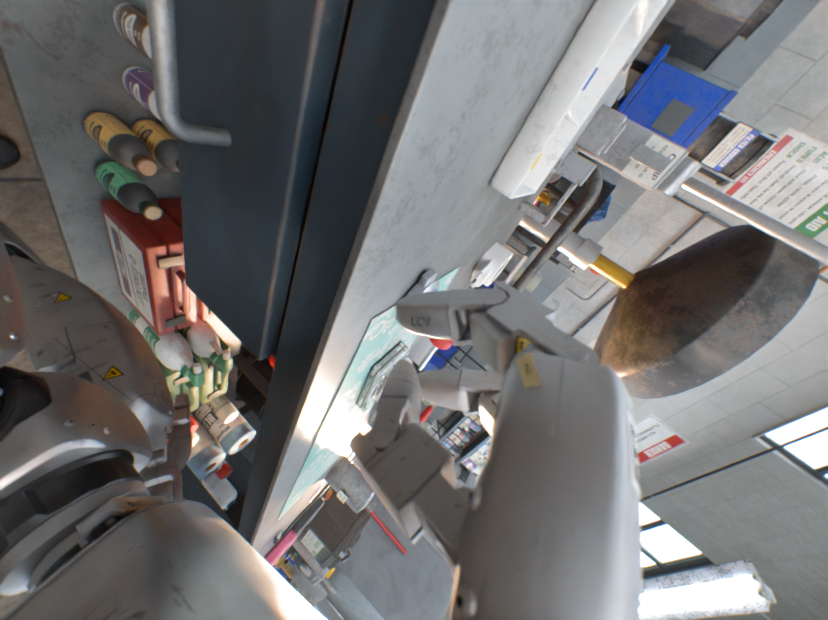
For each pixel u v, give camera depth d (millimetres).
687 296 505
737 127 1488
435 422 4071
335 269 199
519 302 130
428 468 104
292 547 1218
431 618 1661
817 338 1922
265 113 167
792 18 1564
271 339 271
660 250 2179
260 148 179
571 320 2676
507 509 71
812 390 2020
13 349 216
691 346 472
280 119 163
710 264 511
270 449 377
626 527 64
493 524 71
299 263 217
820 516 2237
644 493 2885
